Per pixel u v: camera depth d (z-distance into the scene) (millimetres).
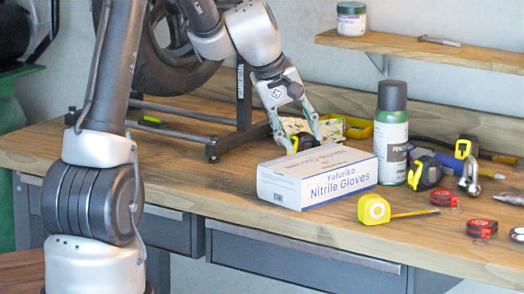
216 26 2438
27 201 3007
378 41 2966
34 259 2434
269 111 2581
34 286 2320
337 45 2993
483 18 2935
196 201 2704
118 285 2121
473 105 3001
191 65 3025
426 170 2713
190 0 2362
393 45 2932
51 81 3672
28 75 3713
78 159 2104
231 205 2658
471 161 2676
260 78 2541
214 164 2879
